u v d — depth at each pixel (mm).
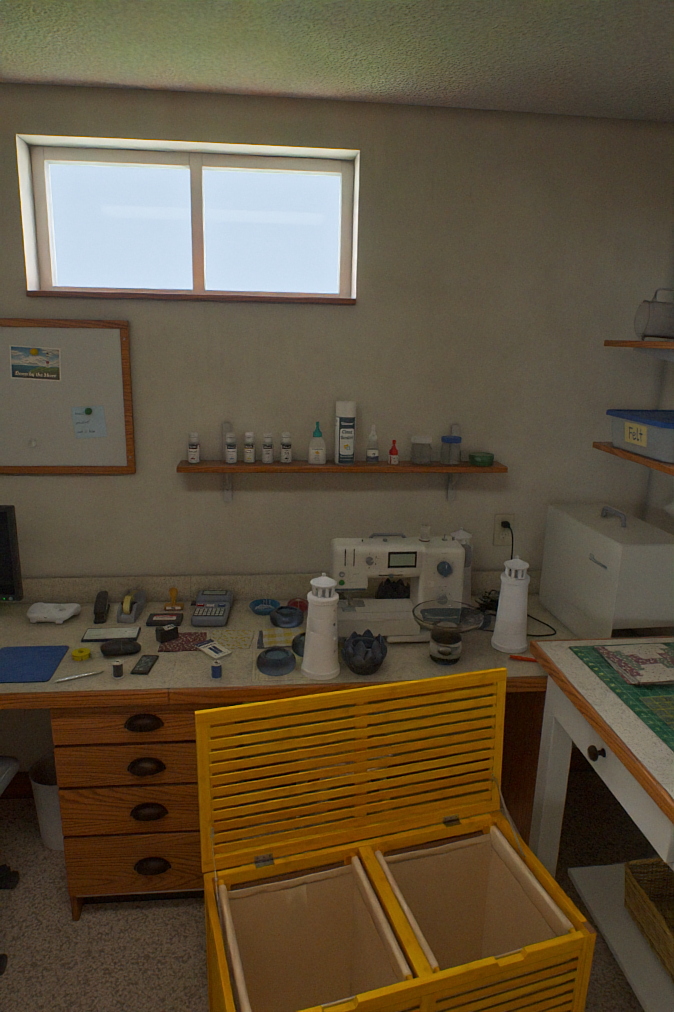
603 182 2136
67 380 2100
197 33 1563
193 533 2277
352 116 2013
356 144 2034
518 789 2336
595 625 1996
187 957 1833
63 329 2062
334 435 2245
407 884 1604
